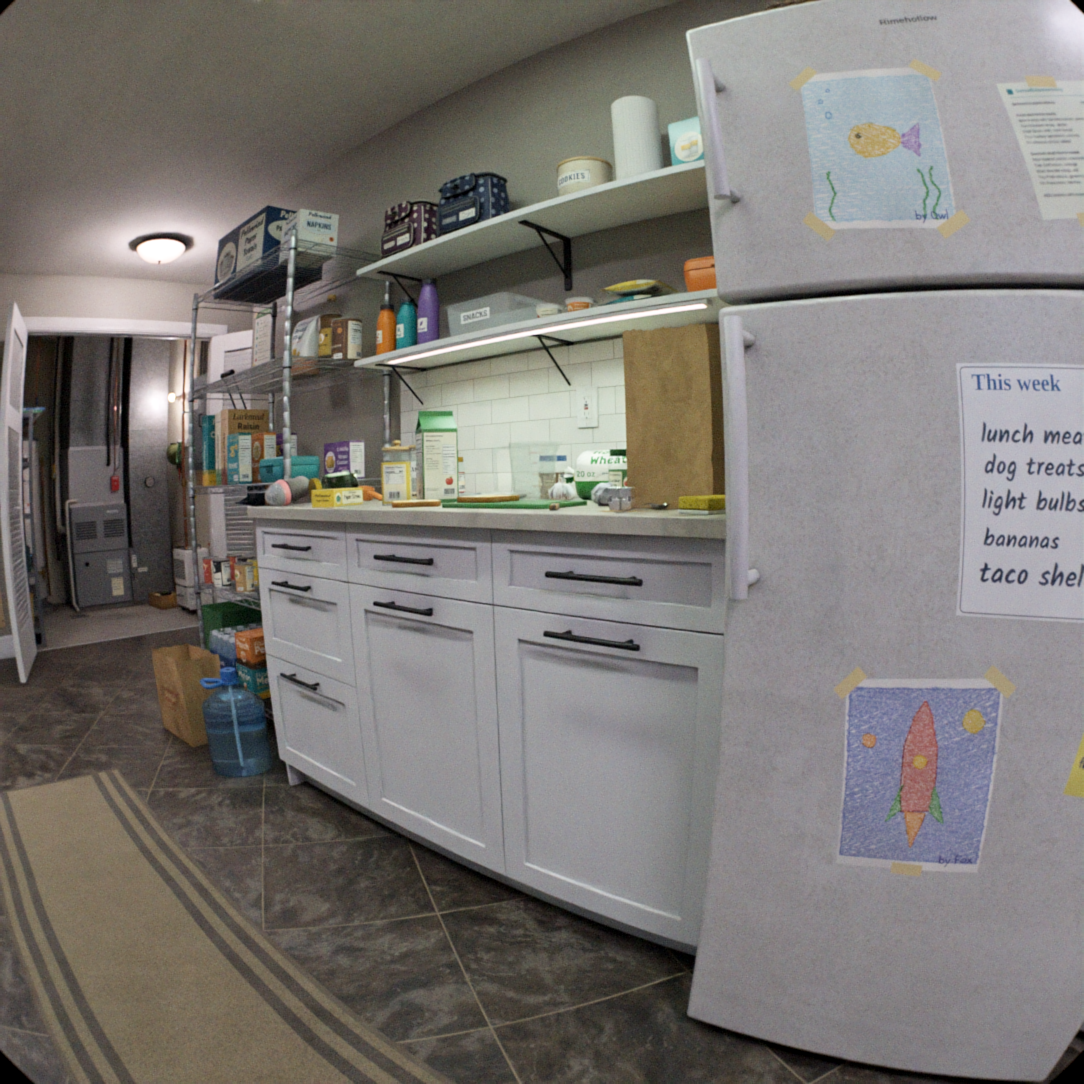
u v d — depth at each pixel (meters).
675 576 1.075
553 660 1.246
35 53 1.160
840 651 0.769
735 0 1.398
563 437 1.918
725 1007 0.883
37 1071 0.557
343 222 2.550
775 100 0.733
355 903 1.375
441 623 1.419
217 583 2.523
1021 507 0.611
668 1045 0.901
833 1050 0.752
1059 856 0.564
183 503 5.044
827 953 0.774
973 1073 0.584
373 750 1.632
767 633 0.831
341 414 2.604
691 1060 0.853
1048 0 0.428
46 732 2.148
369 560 1.575
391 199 2.346
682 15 1.511
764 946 0.841
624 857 1.176
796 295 0.782
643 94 1.638
